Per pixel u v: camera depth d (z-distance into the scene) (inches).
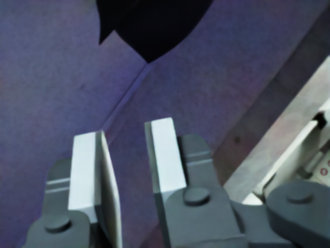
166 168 5.86
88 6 38.45
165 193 5.55
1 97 38.80
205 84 44.83
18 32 36.17
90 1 38.27
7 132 41.34
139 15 36.74
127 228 47.35
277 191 5.17
